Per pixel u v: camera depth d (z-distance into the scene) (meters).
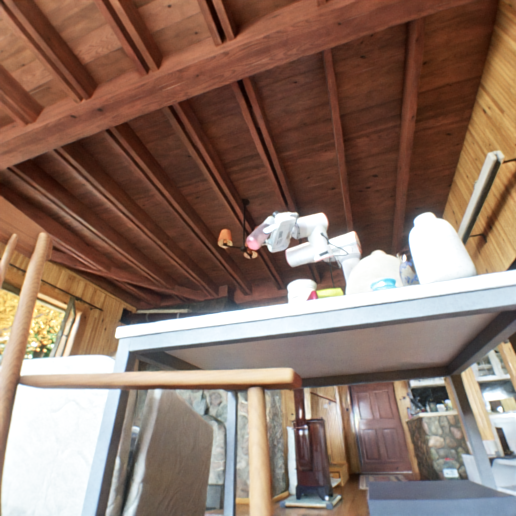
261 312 0.758
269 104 2.209
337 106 2.043
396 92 2.140
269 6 1.700
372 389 6.796
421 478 4.830
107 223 3.339
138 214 3.068
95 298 4.244
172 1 1.669
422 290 0.662
